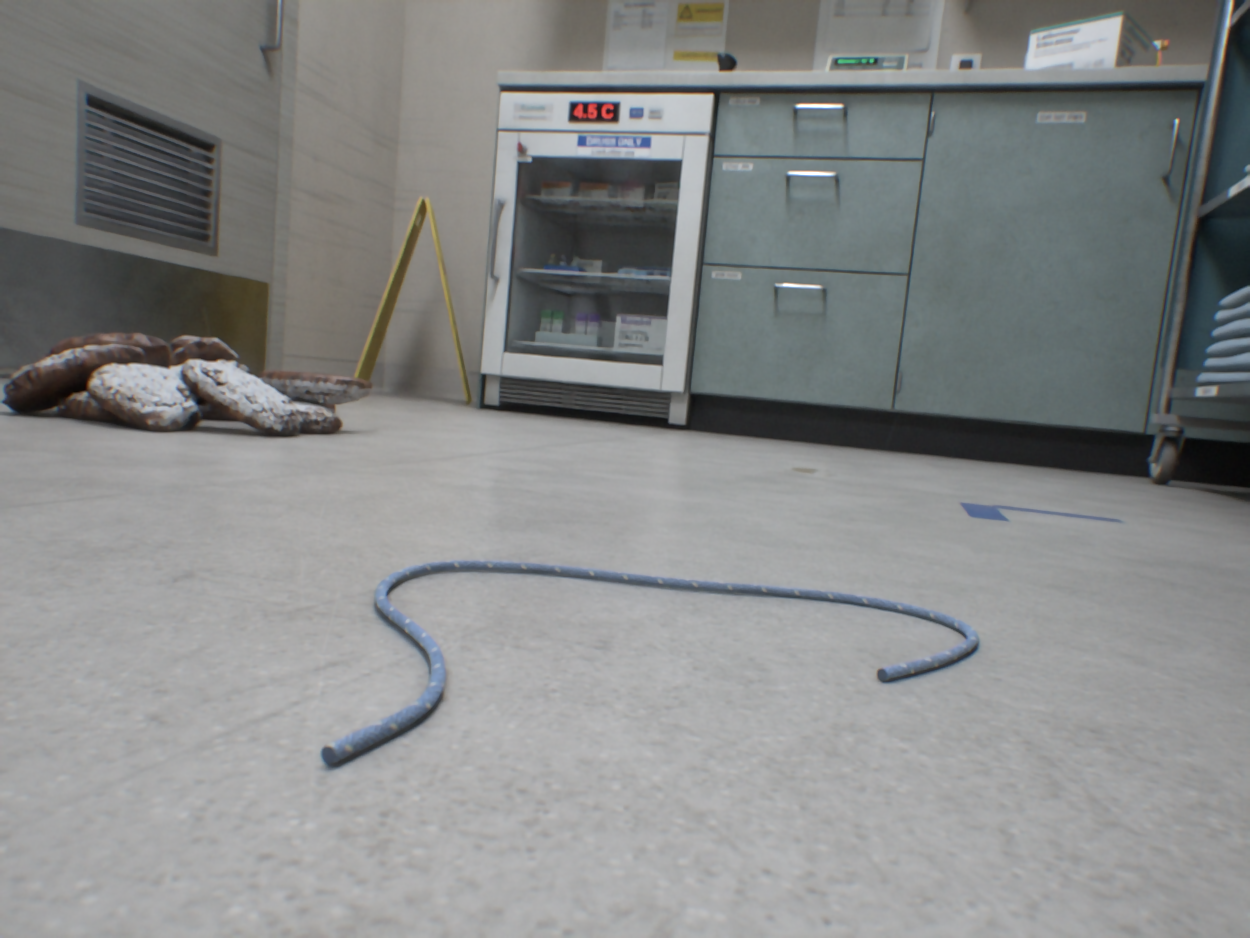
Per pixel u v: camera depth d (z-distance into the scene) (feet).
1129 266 6.876
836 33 9.177
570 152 7.889
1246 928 0.691
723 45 9.489
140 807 0.711
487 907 0.618
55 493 2.035
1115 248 6.893
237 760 0.804
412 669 1.079
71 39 6.444
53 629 1.114
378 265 10.446
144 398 3.593
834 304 7.464
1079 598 1.914
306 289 9.242
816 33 9.247
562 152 7.908
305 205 9.085
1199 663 1.468
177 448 3.095
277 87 8.473
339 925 0.585
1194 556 2.753
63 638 1.084
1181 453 7.041
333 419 4.207
